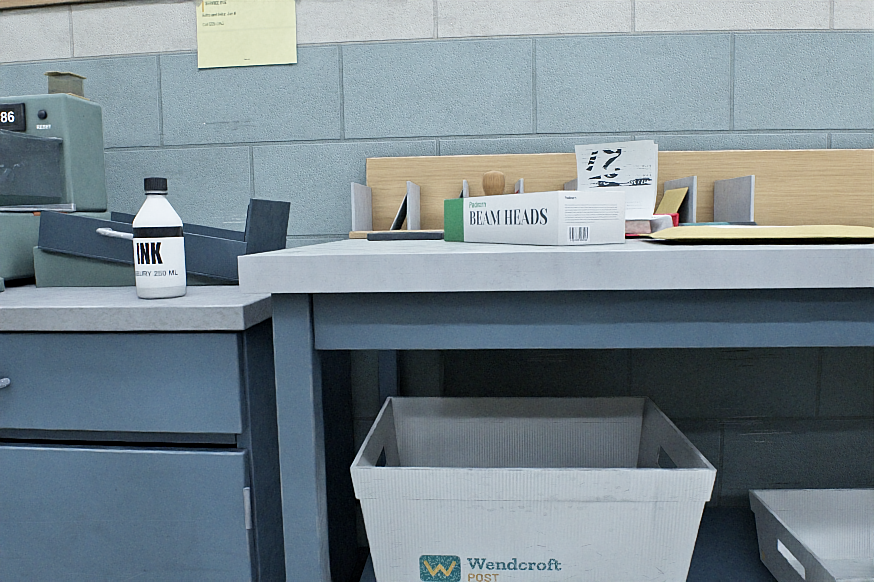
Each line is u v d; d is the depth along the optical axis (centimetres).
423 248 71.8
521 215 76.5
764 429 136.7
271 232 105.7
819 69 127.9
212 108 138.1
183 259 82.7
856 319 62.7
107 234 92.8
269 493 84.7
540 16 131.0
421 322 66.1
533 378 139.3
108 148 140.8
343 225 138.8
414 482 84.5
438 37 133.0
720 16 128.3
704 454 138.3
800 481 137.4
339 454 126.5
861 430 135.2
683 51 129.6
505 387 140.0
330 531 118.1
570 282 60.2
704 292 63.6
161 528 78.7
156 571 79.4
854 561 110.3
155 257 79.6
